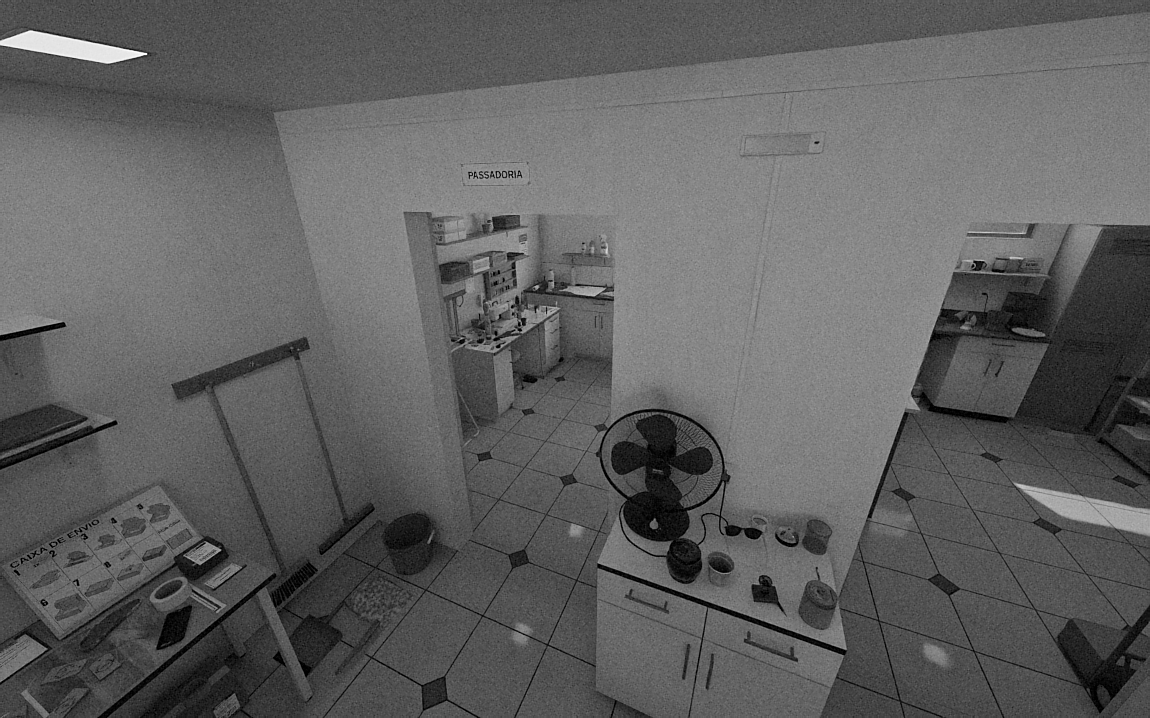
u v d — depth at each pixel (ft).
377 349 7.407
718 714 5.180
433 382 7.208
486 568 8.350
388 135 5.673
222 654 6.780
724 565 4.806
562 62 3.871
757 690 4.756
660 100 4.203
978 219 3.611
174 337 5.614
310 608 7.627
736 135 4.087
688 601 4.671
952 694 6.211
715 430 5.358
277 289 6.767
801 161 3.957
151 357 5.421
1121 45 2.969
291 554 7.666
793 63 3.717
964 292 13.215
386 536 8.266
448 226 11.725
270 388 6.888
